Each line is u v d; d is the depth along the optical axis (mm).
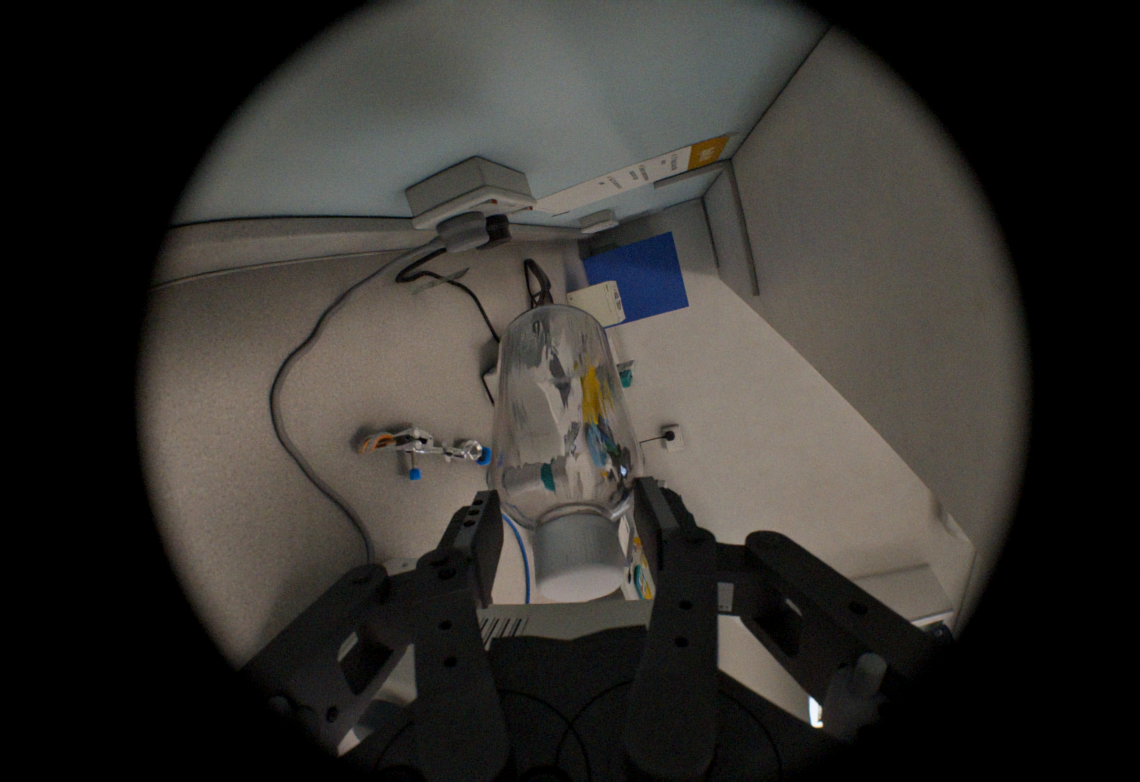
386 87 156
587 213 855
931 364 204
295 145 171
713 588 74
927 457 227
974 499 177
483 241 336
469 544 105
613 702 58
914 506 1638
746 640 202
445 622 70
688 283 1512
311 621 75
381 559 344
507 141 279
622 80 229
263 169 179
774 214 472
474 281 615
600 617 215
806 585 78
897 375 251
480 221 327
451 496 458
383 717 188
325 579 287
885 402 279
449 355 513
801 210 368
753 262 698
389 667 88
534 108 235
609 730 53
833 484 1687
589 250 1475
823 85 236
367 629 87
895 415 266
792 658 80
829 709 59
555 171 412
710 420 1701
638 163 492
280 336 296
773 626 90
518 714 57
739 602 94
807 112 280
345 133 182
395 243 414
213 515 221
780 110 338
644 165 515
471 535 110
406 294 456
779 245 488
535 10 136
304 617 76
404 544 375
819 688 71
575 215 826
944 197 153
